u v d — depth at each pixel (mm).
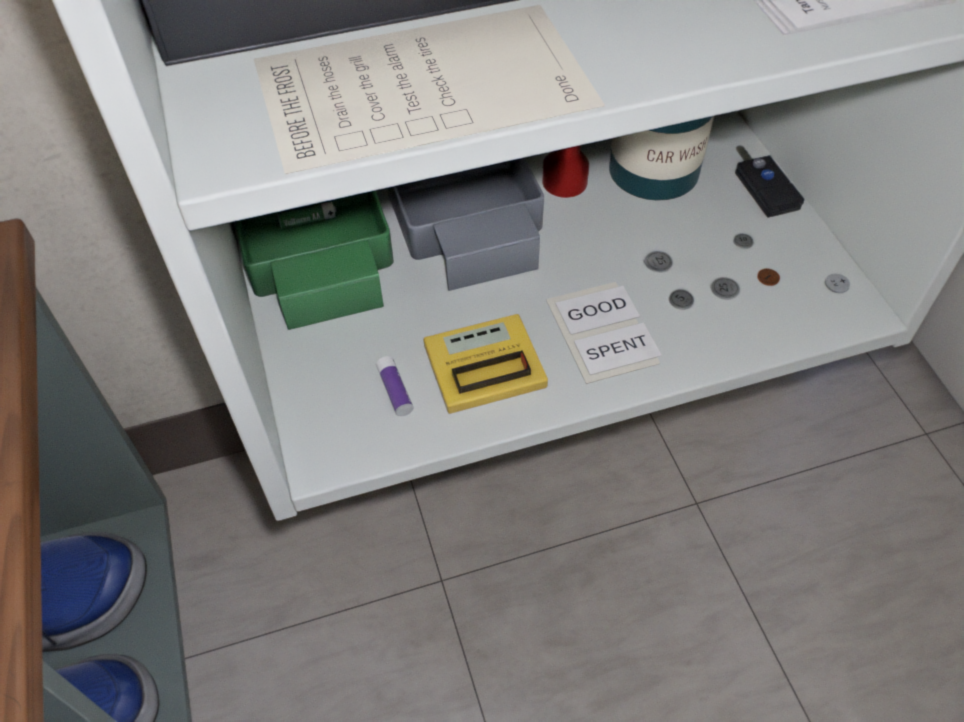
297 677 909
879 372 1133
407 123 434
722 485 1037
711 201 804
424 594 961
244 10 454
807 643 924
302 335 716
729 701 890
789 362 695
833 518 1010
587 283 746
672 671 908
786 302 731
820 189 782
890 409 1099
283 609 952
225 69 463
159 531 936
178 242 424
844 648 921
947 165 628
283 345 710
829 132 749
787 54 466
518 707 889
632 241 775
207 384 962
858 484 1036
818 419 1091
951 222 638
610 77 455
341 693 899
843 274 749
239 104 445
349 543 998
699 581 966
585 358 697
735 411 1099
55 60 640
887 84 666
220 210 412
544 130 435
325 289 696
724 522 1008
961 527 1002
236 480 1048
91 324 845
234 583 971
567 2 497
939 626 934
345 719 883
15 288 615
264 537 1003
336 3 466
